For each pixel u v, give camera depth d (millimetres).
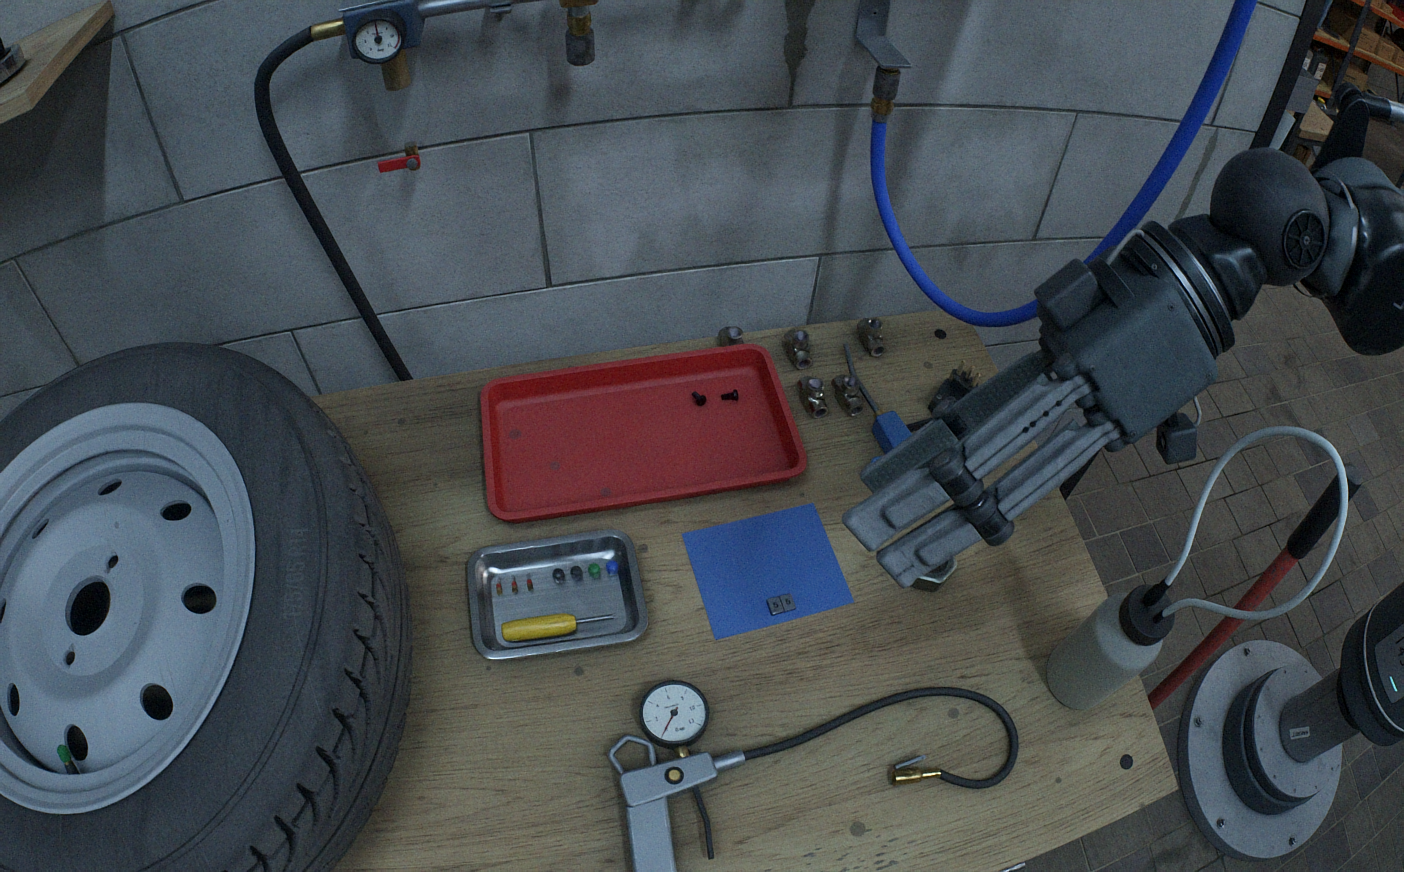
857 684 649
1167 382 364
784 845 564
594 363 866
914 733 620
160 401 618
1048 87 737
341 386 902
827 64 689
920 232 886
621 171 750
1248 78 735
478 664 657
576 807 583
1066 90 741
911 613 690
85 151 565
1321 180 350
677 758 596
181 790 408
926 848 556
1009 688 641
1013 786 584
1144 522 1729
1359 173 329
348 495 570
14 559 553
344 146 656
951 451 414
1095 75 727
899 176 814
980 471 408
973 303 1003
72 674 488
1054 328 421
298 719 454
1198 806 1241
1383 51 3260
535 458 787
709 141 740
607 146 724
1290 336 2172
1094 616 575
